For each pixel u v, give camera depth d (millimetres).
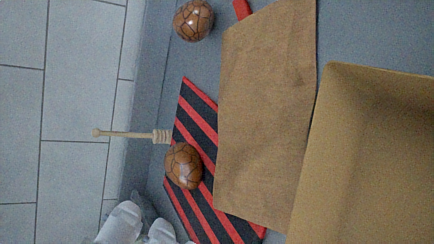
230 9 349
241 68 299
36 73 458
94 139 525
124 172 557
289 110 247
